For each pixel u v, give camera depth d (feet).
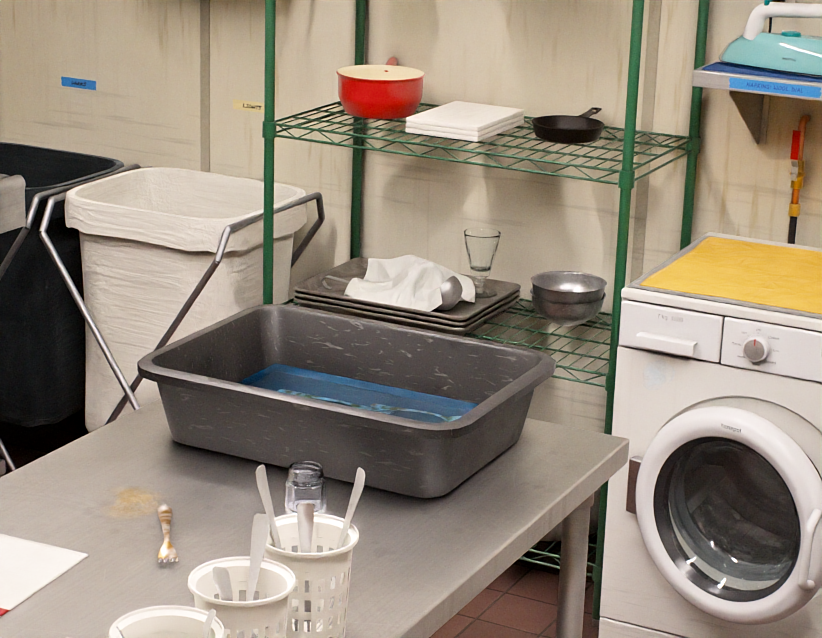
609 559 12.901
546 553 13.807
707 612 12.309
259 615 6.361
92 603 7.252
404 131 13.844
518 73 14.530
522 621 13.801
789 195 13.783
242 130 15.833
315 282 14.676
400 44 14.936
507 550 7.943
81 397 16.067
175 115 16.108
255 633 6.618
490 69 14.631
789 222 13.698
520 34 14.438
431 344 9.341
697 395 12.281
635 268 14.492
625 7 13.991
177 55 15.940
